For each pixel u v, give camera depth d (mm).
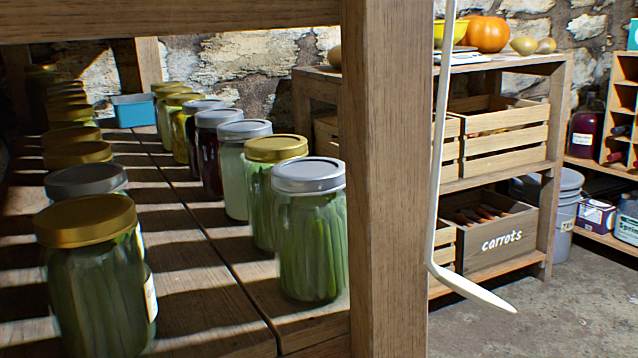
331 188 454
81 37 314
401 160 406
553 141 1921
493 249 1947
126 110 1312
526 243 2035
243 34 1691
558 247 2202
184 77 1656
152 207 764
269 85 1793
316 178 446
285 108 1831
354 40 375
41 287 546
